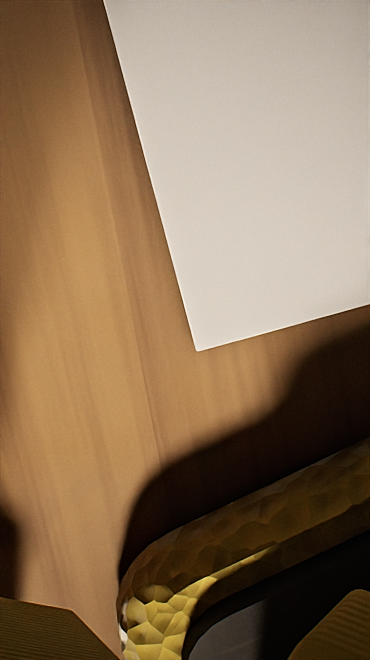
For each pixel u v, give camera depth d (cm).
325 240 26.8
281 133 26.0
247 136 26.0
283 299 27.2
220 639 27.4
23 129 25.8
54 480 28.3
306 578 27.3
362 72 25.8
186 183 26.2
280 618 27.3
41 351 27.3
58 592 29.3
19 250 26.6
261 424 28.4
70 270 26.8
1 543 28.7
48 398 27.7
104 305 27.1
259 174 26.2
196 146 25.9
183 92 25.5
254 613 27.3
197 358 27.7
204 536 28.0
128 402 27.9
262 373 28.0
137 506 28.7
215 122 25.8
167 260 27.0
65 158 26.1
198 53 25.3
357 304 27.4
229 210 26.4
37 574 29.1
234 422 28.3
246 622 27.3
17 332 27.2
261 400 28.2
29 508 28.5
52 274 26.8
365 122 26.1
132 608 28.0
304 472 28.2
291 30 25.4
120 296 27.1
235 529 27.8
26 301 27.0
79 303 27.1
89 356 27.5
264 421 28.4
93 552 29.0
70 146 26.0
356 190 26.5
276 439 28.5
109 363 27.6
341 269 27.1
